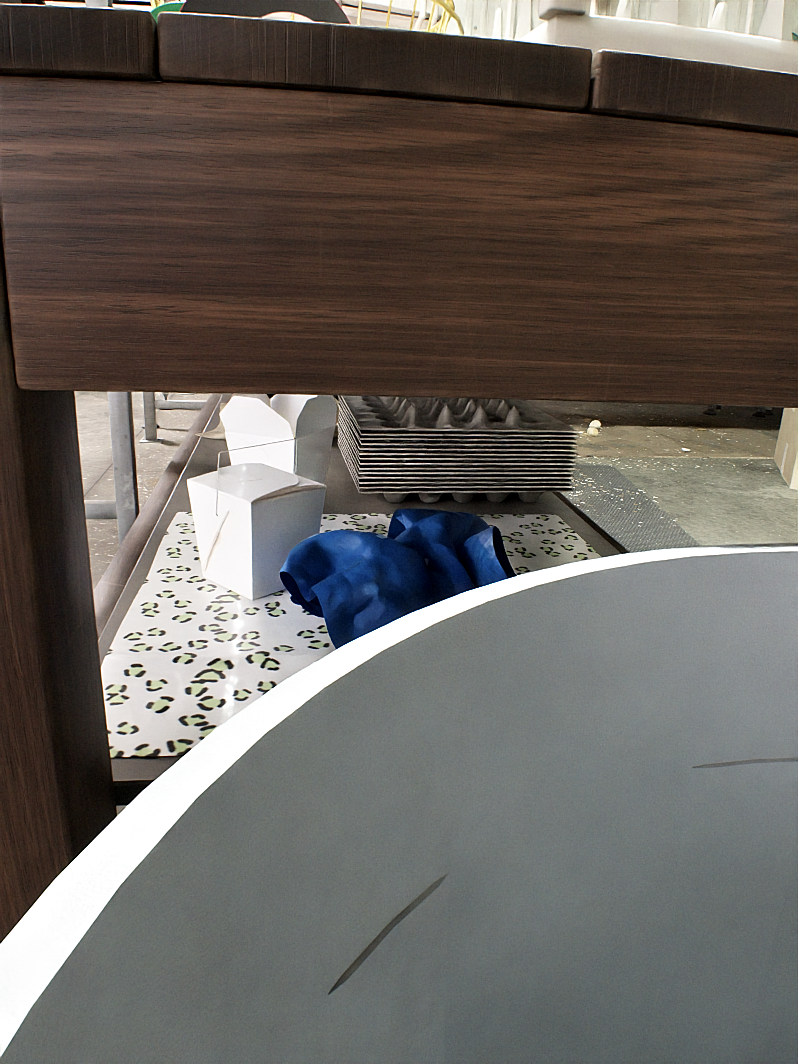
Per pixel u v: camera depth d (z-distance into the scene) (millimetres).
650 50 308
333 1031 207
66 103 260
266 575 718
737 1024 351
